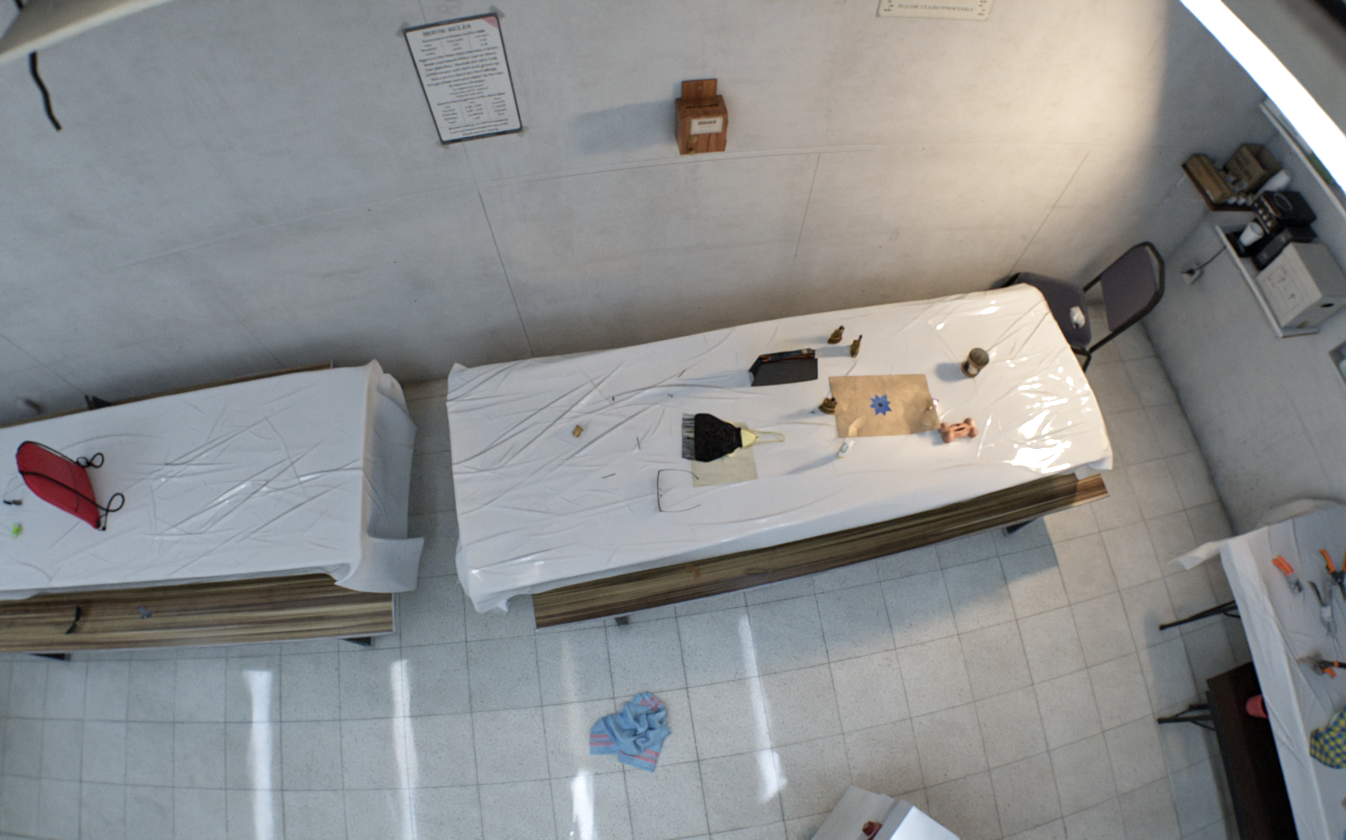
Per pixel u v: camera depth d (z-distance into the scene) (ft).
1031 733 8.009
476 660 8.645
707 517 7.001
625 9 5.293
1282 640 6.023
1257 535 6.667
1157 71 6.208
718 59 5.921
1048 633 8.615
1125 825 7.318
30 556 6.728
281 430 7.504
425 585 9.101
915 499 7.021
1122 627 8.581
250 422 7.558
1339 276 6.463
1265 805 6.050
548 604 7.585
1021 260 9.679
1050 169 7.761
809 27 5.661
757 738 8.169
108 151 5.307
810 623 8.827
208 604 7.510
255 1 4.456
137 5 2.139
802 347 7.900
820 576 9.112
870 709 8.285
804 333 7.987
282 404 7.662
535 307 9.247
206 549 6.831
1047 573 9.007
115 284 7.014
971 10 5.522
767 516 6.973
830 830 6.822
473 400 7.635
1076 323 9.100
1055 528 9.308
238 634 7.354
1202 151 7.492
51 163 5.182
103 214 5.991
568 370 7.750
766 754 8.074
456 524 9.501
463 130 6.247
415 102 5.816
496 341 9.867
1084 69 6.216
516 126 6.328
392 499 8.158
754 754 8.078
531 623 8.875
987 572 9.054
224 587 7.616
